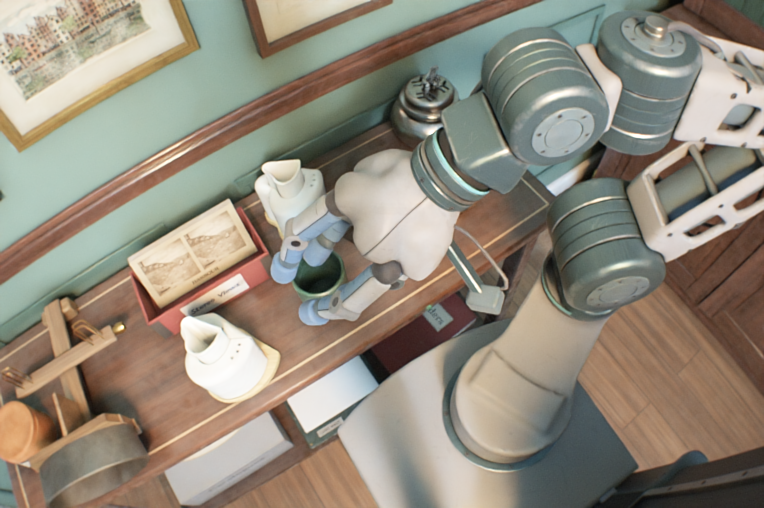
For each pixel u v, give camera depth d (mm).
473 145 301
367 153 816
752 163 330
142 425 597
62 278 699
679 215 390
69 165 573
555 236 483
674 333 1378
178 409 607
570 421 538
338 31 679
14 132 469
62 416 520
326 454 1302
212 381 539
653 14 265
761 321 1086
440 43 817
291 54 664
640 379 1317
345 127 836
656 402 1272
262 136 750
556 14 932
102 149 590
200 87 617
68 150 557
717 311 1243
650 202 407
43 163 544
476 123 308
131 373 639
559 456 518
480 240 707
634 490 426
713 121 272
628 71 251
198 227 675
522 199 740
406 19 732
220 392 572
